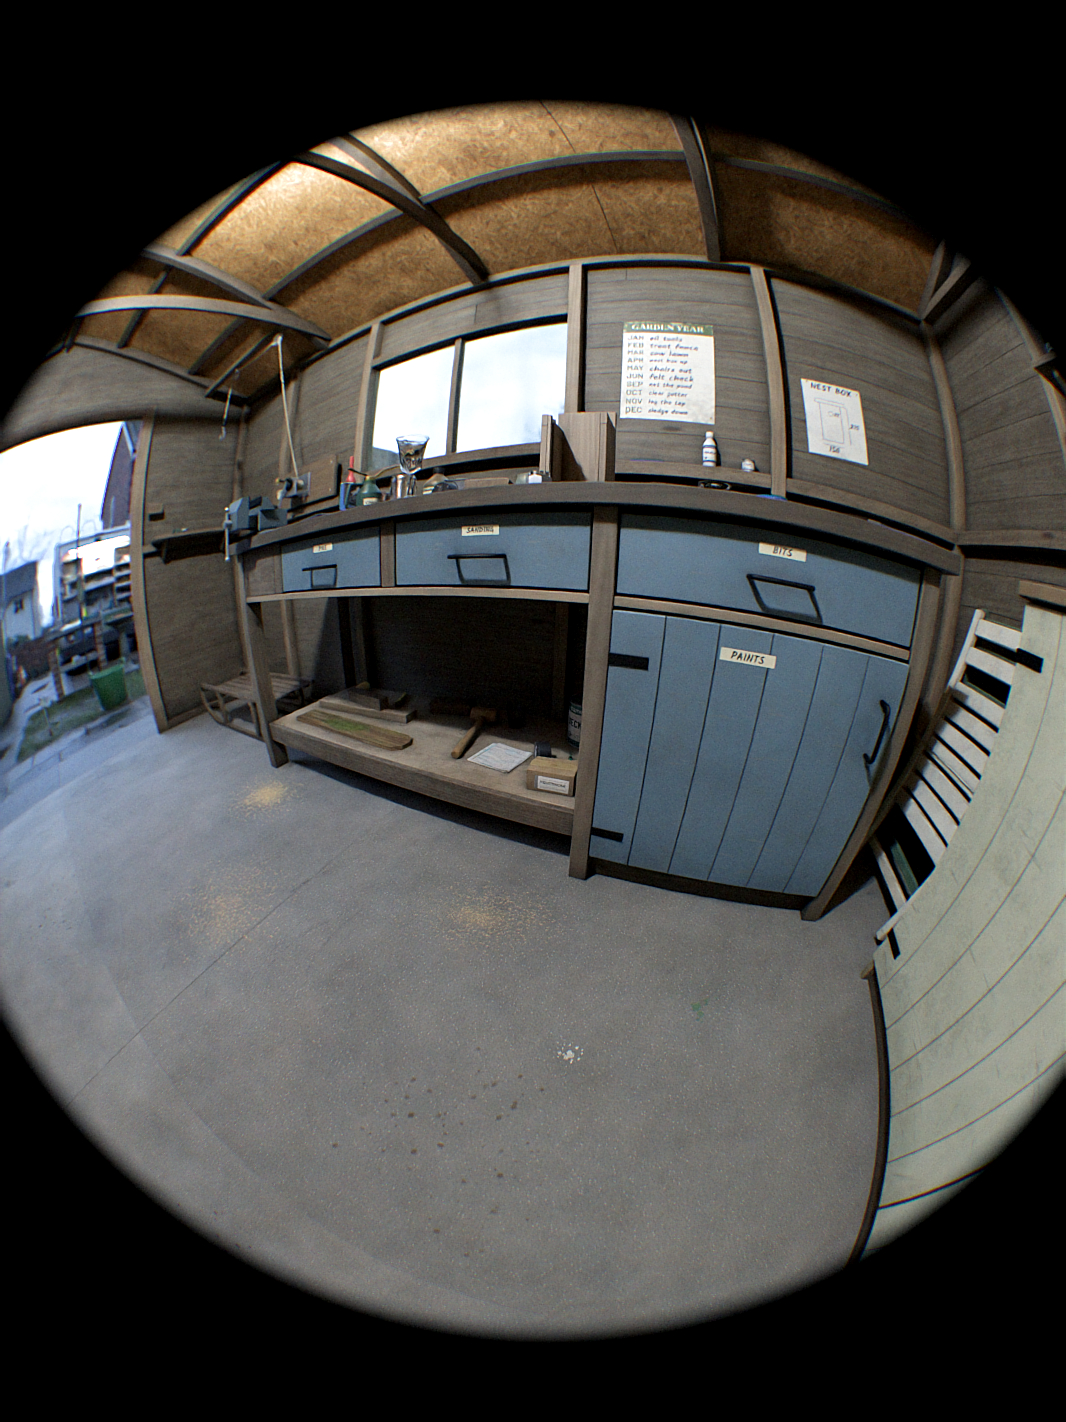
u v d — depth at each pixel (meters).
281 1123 0.280
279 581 0.978
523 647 1.416
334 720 1.296
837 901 0.811
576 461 0.856
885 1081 0.301
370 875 0.910
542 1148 0.348
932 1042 0.239
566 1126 0.388
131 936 0.480
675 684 0.687
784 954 0.691
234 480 1.598
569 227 0.530
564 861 1.019
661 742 0.736
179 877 0.727
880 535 0.444
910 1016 0.333
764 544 0.556
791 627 0.589
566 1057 0.518
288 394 1.264
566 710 1.434
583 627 1.312
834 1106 0.314
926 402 0.535
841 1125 0.268
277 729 1.259
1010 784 0.291
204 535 1.554
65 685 2.481
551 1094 0.447
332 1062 0.437
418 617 1.527
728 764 0.703
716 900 0.874
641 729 0.741
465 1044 0.531
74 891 0.466
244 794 1.154
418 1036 0.532
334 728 1.236
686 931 0.791
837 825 0.657
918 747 0.758
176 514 1.312
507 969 0.699
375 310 0.941
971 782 0.512
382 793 1.263
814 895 0.727
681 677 0.678
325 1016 0.524
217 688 1.569
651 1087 0.452
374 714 1.359
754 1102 0.383
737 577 0.595
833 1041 0.452
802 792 0.665
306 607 1.749
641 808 0.804
